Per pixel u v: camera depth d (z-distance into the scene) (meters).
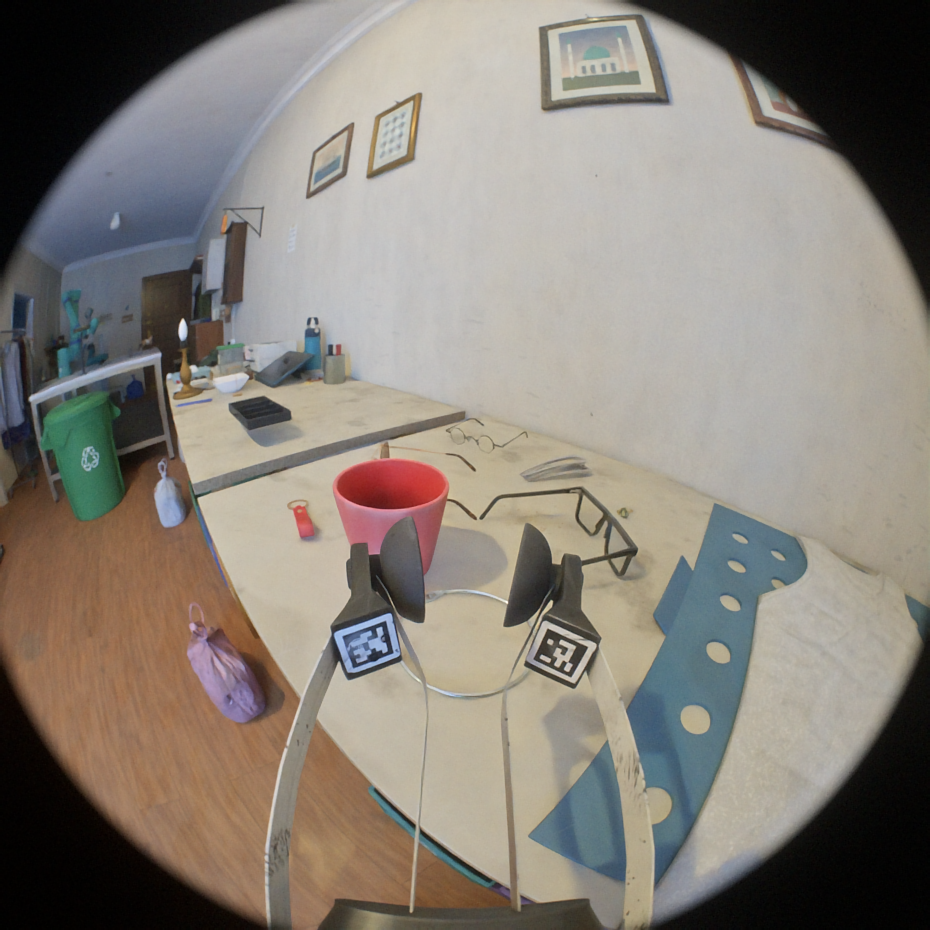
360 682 0.235
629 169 0.465
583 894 0.076
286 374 1.128
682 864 0.072
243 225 1.918
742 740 0.149
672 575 0.333
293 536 0.397
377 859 0.429
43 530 1.105
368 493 0.376
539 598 0.117
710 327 0.489
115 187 1.298
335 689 0.225
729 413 0.509
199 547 1.415
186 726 0.628
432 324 0.952
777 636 0.237
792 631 0.236
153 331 4.377
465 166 0.707
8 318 0.915
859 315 0.252
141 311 4.027
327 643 0.088
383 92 0.766
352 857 0.421
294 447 0.645
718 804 0.106
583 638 0.093
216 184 2.417
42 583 0.781
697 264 0.463
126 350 4.068
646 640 0.277
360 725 0.200
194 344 2.812
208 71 0.549
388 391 1.091
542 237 0.656
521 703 0.226
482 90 0.563
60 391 1.289
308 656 0.249
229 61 0.552
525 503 0.508
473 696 0.229
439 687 0.238
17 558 0.781
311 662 0.244
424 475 0.373
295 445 0.655
